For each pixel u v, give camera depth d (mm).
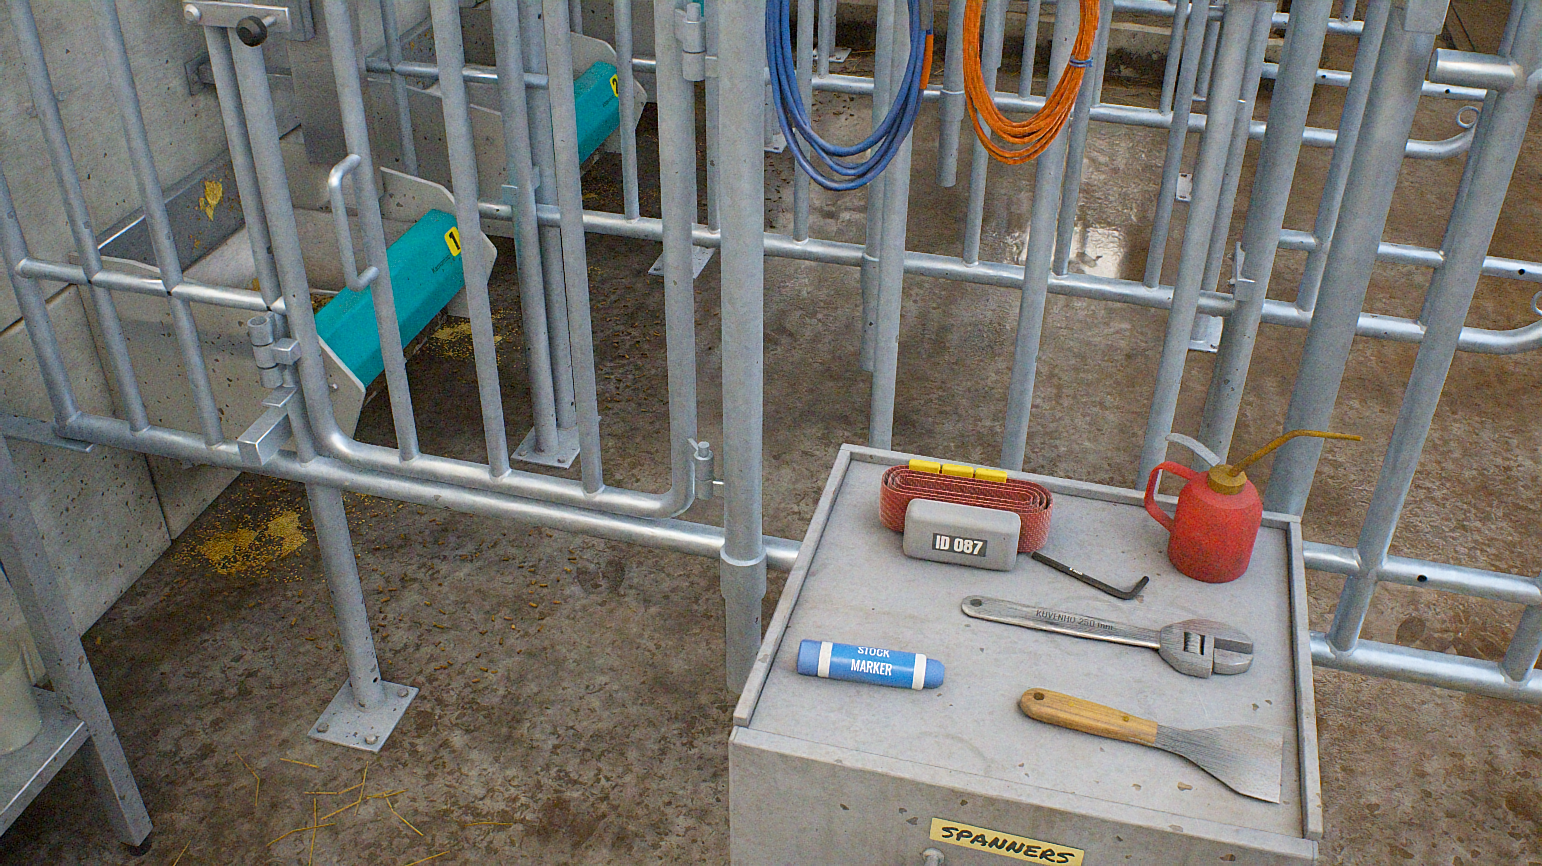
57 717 1851
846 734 1098
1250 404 3088
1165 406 1517
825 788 1089
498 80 2430
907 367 3203
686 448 1722
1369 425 3022
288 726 2249
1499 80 1233
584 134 3102
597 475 1796
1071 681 1149
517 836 2070
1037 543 1278
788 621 1210
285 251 1717
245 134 1653
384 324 1742
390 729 2238
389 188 2609
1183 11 2939
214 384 2300
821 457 2900
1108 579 1259
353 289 1656
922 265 2467
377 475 1906
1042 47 4883
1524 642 1561
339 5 1511
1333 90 4786
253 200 1697
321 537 2063
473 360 3210
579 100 3103
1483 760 2206
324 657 2385
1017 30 4882
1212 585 1253
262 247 1734
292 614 2475
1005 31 4894
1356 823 2100
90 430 2004
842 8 5005
